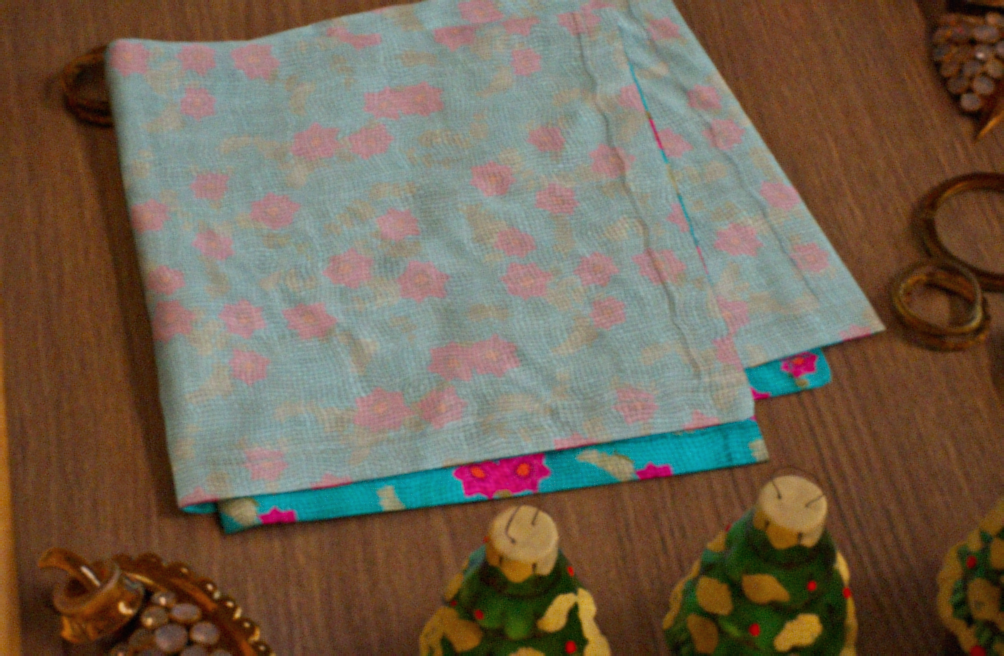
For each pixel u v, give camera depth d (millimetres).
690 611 402
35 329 473
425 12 535
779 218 498
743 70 532
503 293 478
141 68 508
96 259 486
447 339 469
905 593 436
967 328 475
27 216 494
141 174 493
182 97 509
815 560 382
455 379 462
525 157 505
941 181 510
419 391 460
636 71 527
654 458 454
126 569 429
